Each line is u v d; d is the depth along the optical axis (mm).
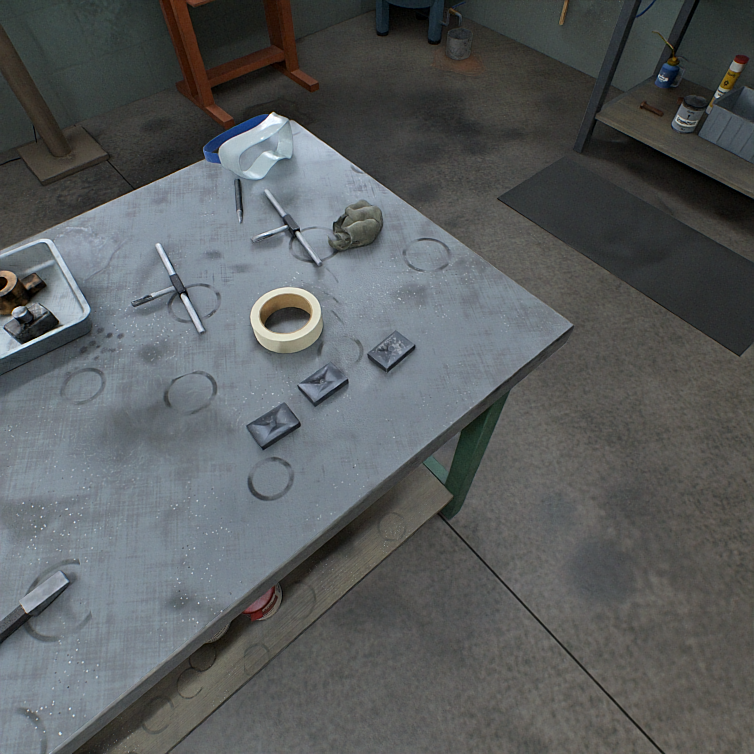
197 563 572
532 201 2291
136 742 1053
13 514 604
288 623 1174
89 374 713
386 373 712
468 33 2991
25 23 2268
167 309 777
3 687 508
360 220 829
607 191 2328
